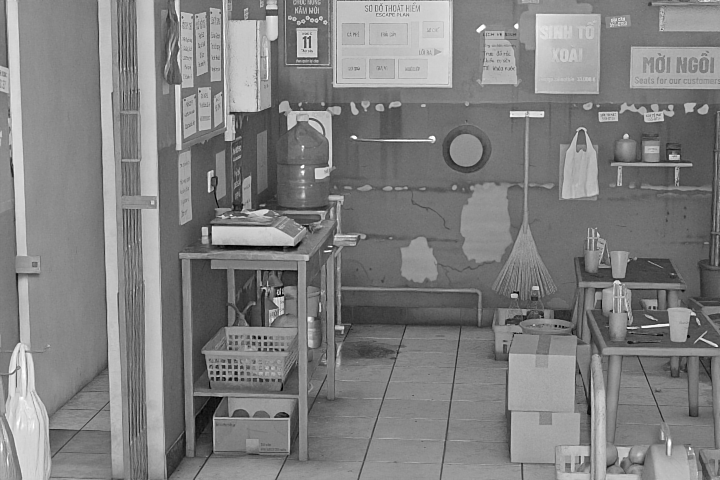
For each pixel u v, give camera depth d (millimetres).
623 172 7546
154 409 5122
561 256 7649
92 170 6555
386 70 7582
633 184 7551
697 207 7536
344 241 6983
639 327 5628
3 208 3436
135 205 4740
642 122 7496
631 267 6980
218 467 5317
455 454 5471
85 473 5245
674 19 7398
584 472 4867
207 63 5722
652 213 7565
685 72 7430
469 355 7075
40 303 5833
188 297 5339
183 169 5369
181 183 5339
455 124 7596
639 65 7448
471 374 6699
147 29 4909
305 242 5543
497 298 7720
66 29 6128
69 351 6239
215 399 6036
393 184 7680
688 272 7595
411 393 6362
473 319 7747
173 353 5259
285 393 5393
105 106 4966
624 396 6302
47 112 5888
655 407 6121
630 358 7005
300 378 5344
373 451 5511
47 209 5908
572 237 7628
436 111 7595
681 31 7404
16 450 3141
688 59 7418
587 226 7610
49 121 5916
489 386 6480
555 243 7642
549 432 5339
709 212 7534
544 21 7462
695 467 2547
